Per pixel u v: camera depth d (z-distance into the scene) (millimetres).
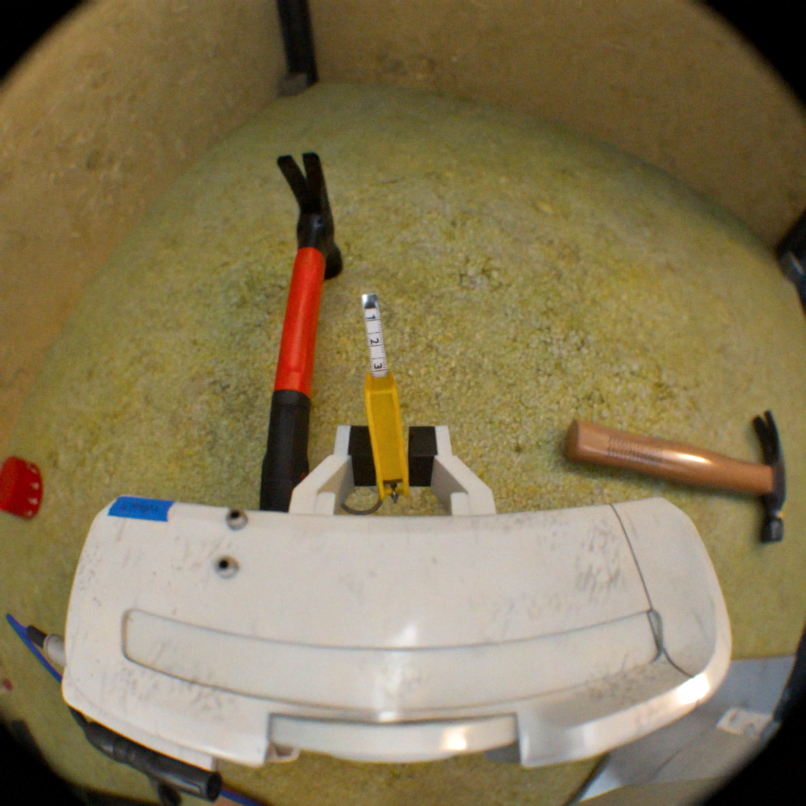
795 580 194
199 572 83
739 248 364
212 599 78
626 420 272
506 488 257
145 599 74
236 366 295
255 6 299
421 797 165
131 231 374
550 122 450
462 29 351
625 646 68
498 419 275
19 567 220
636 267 333
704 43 171
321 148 410
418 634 75
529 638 73
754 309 321
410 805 161
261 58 397
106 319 322
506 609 79
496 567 88
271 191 378
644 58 263
